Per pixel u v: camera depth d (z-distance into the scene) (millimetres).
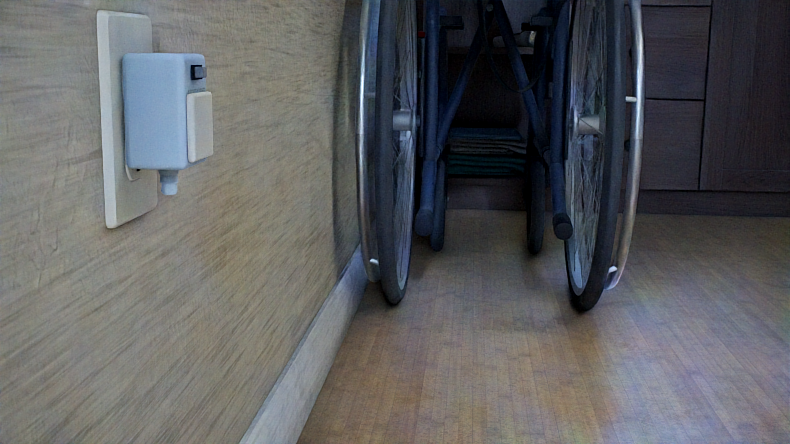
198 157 505
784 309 1558
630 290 1671
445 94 1930
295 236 1030
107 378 500
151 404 571
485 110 2796
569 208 1752
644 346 1351
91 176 472
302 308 1085
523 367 1254
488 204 2505
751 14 2342
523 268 1831
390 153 1257
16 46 391
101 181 485
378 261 1405
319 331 1149
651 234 2195
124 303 522
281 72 932
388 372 1228
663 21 2354
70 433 455
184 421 639
